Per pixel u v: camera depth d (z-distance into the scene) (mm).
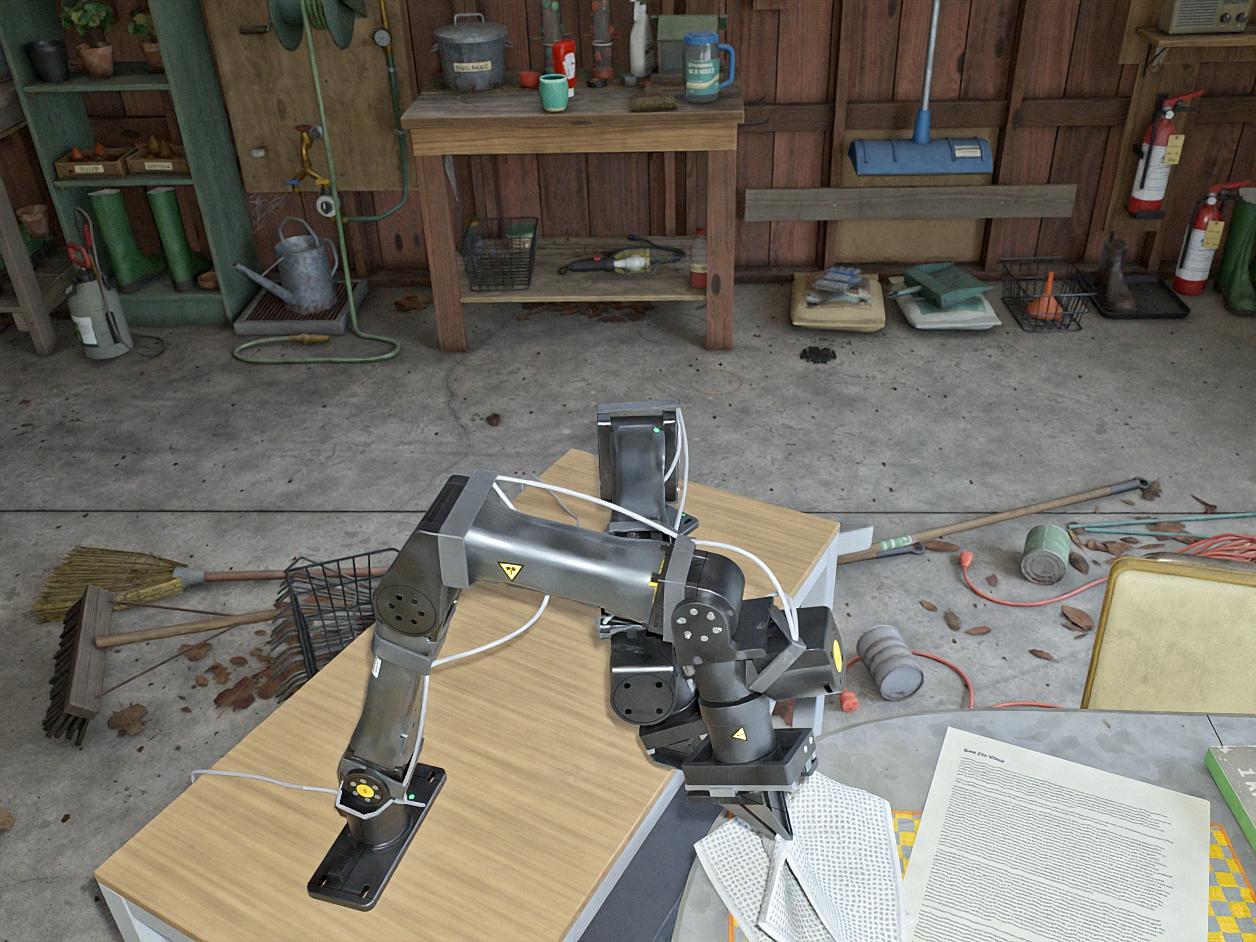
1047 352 3711
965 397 3471
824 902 1042
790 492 3055
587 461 1806
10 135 4143
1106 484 3038
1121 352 3694
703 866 1128
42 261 4187
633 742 1285
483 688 1368
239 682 2474
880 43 3858
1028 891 1094
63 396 3671
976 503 2981
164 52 3554
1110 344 3745
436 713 1335
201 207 3836
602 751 1275
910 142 3874
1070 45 3831
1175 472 3077
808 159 4091
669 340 3880
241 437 3405
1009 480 3070
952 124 3951
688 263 3948
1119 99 3878
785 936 1010
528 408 3501
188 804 1228
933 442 3251
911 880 1109
